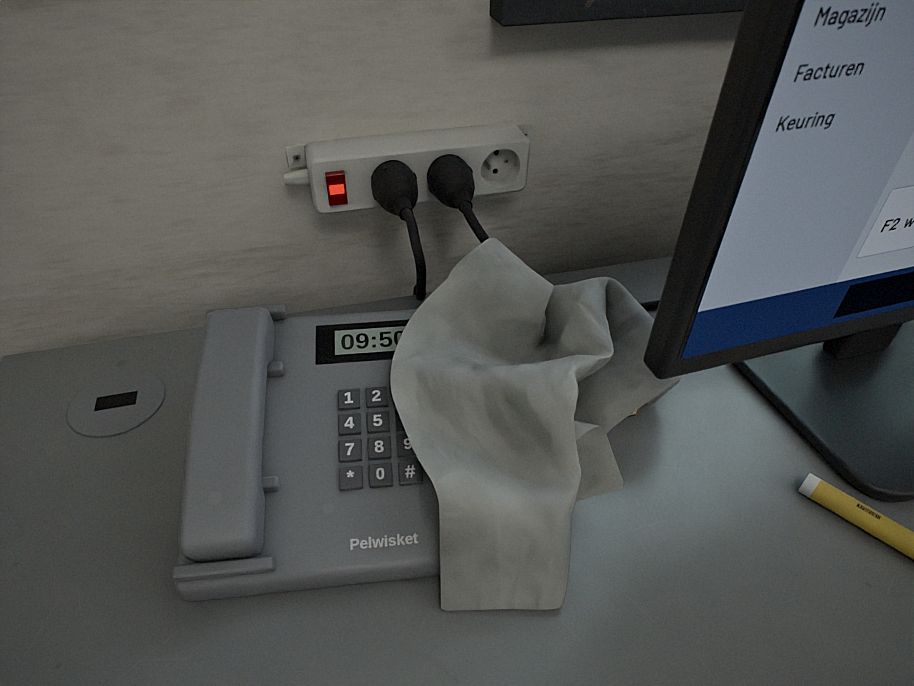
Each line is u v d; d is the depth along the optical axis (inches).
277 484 15.82
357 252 25.62
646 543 16.55
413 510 15.95
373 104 21.87
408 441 16.81
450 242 26.48
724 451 18.94
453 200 21.05
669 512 17.28
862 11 9.97
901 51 10.73
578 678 13.98
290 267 25.27
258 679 13.91
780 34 9.83
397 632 14.72
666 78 24.11
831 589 15.61
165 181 21.76
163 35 18.90
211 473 14.85
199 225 23.12
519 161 23.00
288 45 19.96
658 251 29.89
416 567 15.30
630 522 17.03
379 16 20.09
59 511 17.16
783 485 18.00
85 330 24.74
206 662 14.18
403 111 22.31
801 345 15.83
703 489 17.88
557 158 25.17
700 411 20.18
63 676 13.93
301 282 25.87
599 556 16.25
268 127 21.46
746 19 10.16
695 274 12.89
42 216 21.46
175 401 20.35
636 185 27.04
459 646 14.49
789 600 15.39
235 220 23.36
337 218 24.39
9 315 23.50
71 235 22.14
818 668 14.18
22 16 17.72
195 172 21.82
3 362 21.70
